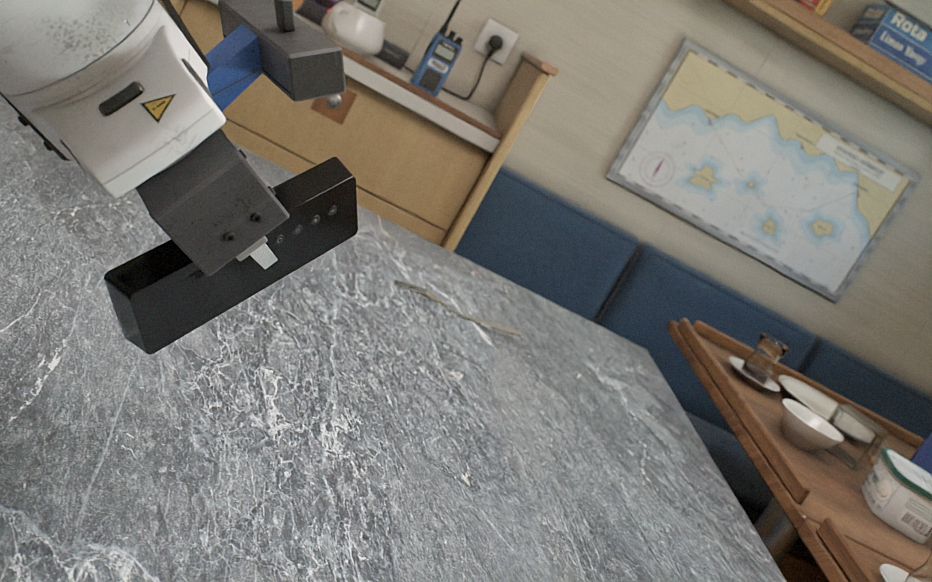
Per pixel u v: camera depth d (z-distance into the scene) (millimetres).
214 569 528
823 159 2175
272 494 624
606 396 1222
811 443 1337
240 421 688
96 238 851
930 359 2347
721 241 2227
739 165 2166
